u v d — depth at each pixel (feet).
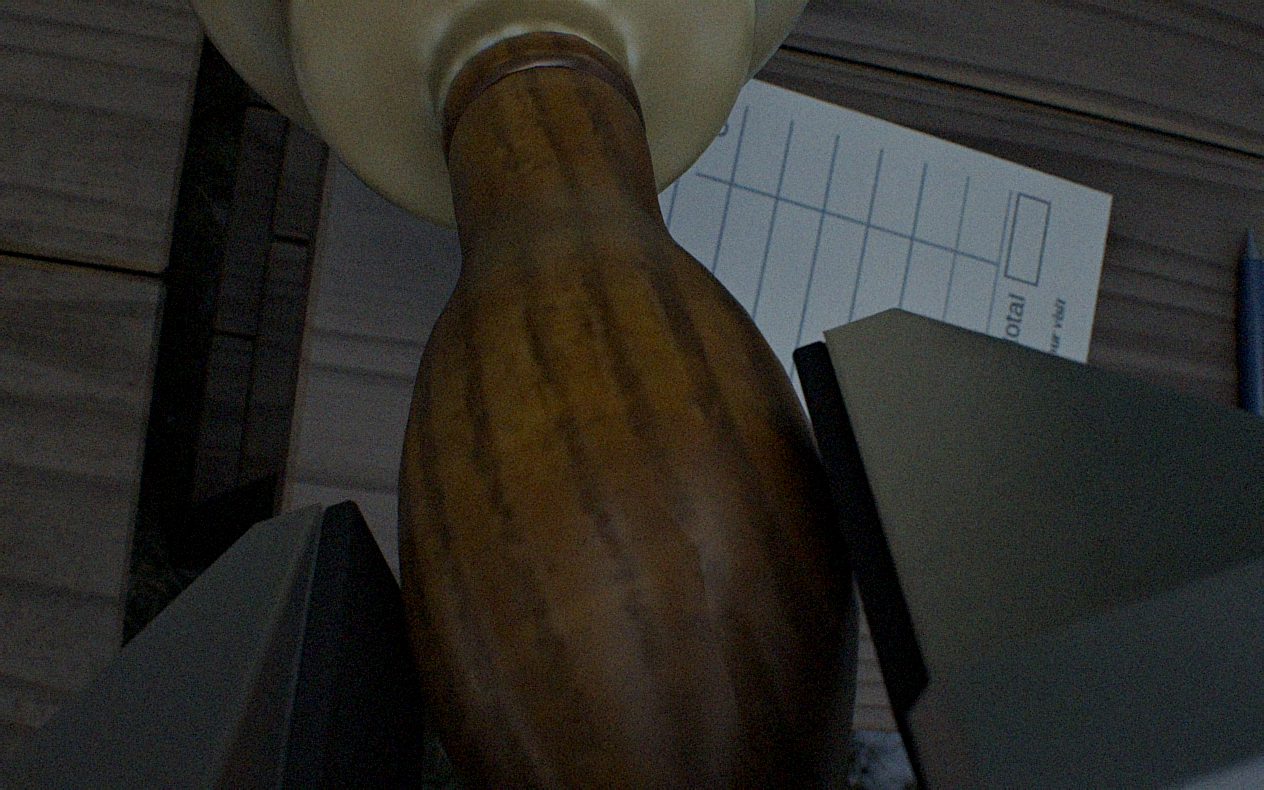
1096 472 0.238
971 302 1.464
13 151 1.464
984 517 0.238
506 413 0.318
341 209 1.347
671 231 1.391
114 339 1.477
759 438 0.315
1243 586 0.178
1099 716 0.170
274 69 0.689
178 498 4.211
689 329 0.336
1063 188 1.500
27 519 1.441
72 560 1.449
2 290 1.451
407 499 0.333
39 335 1.458
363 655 0.310
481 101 0.463
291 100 0.705
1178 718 0.166
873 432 0.277
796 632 0.289
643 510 0.293
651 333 0.331
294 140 2.659
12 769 0.271
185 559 3.514
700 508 0.295
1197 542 0.212
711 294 0.358
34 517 1.443
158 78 1.507
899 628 0.251
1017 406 0.267
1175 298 1.564
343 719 0.288
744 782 0.264
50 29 1.481
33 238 1.463
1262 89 1.616
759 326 1.406
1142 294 1.553
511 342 0.335
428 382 0.350
